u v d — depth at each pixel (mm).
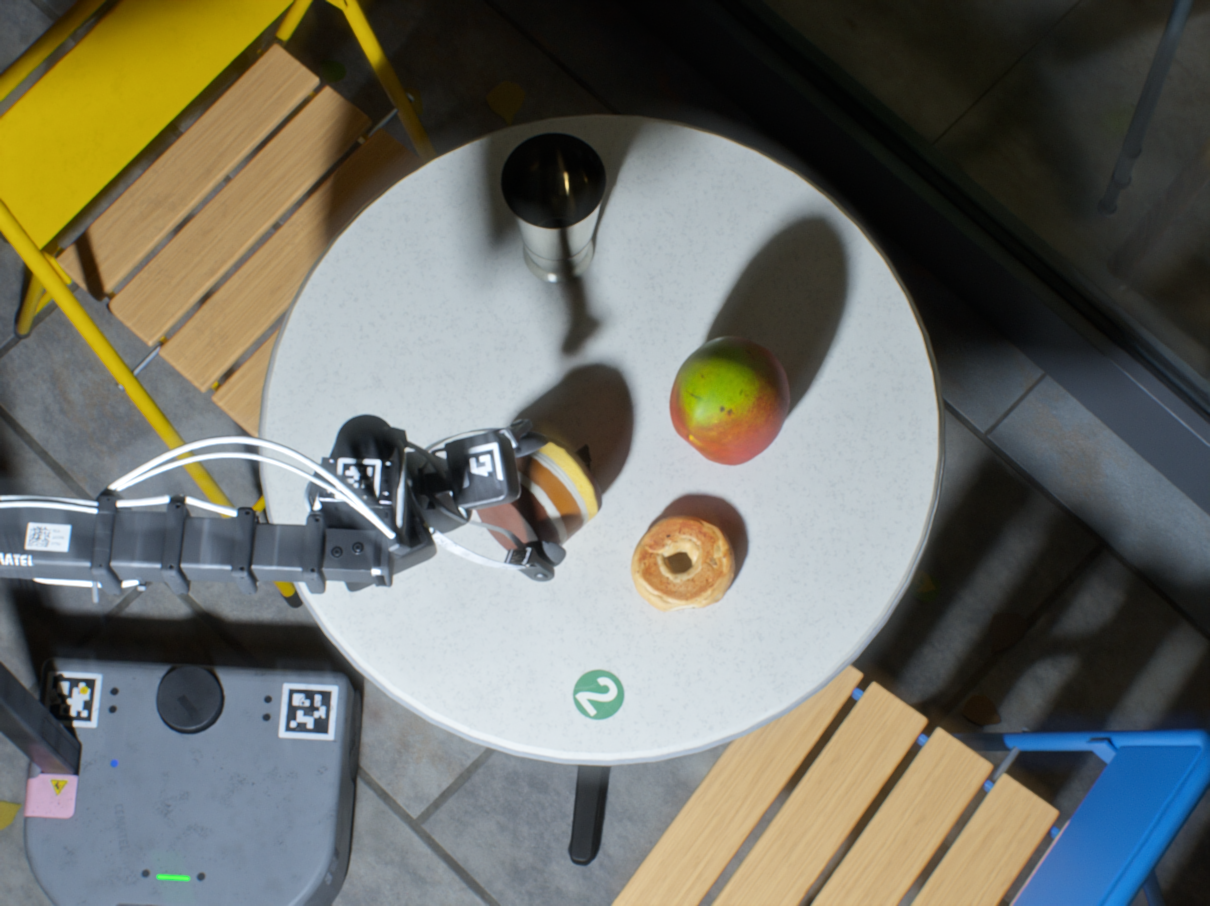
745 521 2170
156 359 3015
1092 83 3119
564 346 2221
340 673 2736
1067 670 2887
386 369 2216
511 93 3119
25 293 3043
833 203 2263
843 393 2206
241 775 2693
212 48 2380
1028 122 3103
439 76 3130
